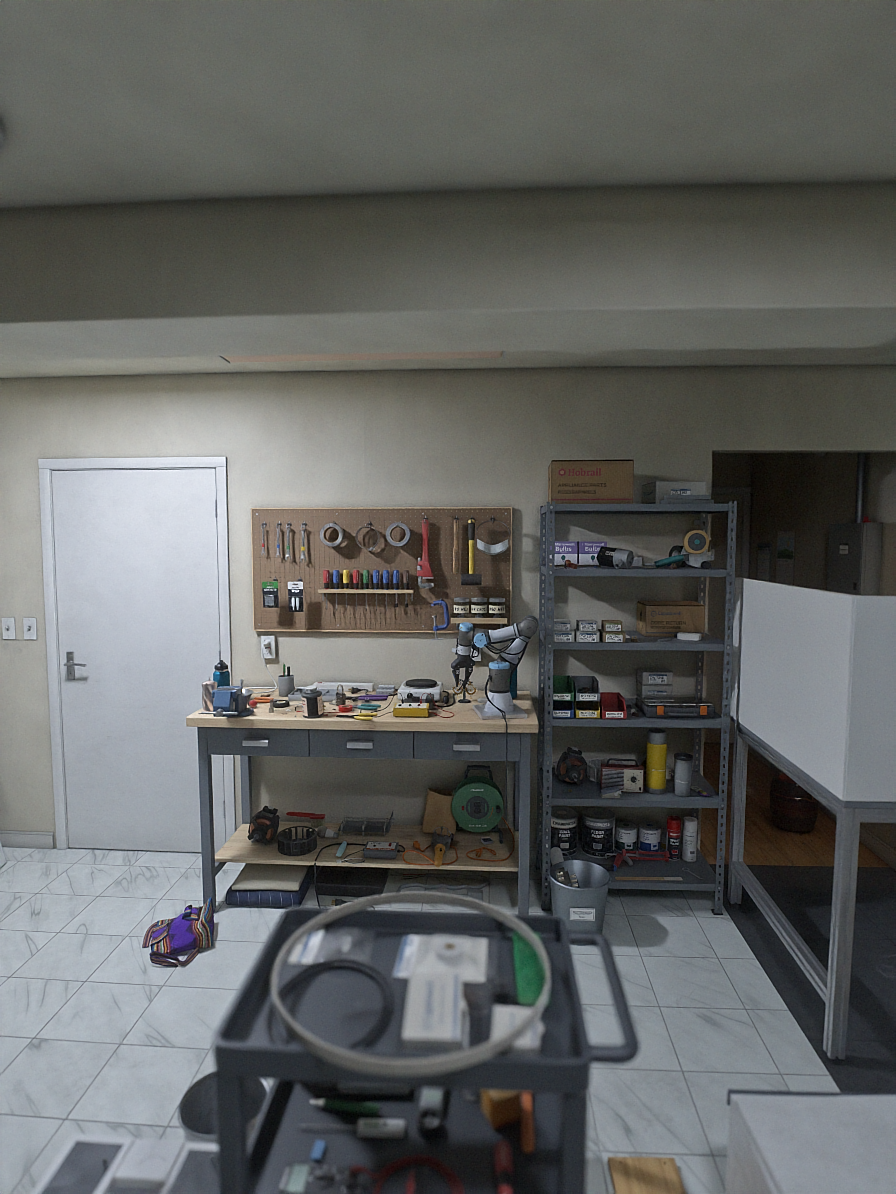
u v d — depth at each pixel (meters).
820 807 4.240
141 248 1.685
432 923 1.525
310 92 1.264
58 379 3.490
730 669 2.959
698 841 3.472
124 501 3.520
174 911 3.072
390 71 1.207
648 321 1.719
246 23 1.089
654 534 3.368
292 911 1.540
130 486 3.512
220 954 2.753
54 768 3.639
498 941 1.488
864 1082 2.079
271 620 3.491
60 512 3.545
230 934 2.895
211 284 1.681
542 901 3.090
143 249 1.685
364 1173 1.288
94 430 3.499
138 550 3.535
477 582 3.315
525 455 3.377
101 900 3.159
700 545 2.992
